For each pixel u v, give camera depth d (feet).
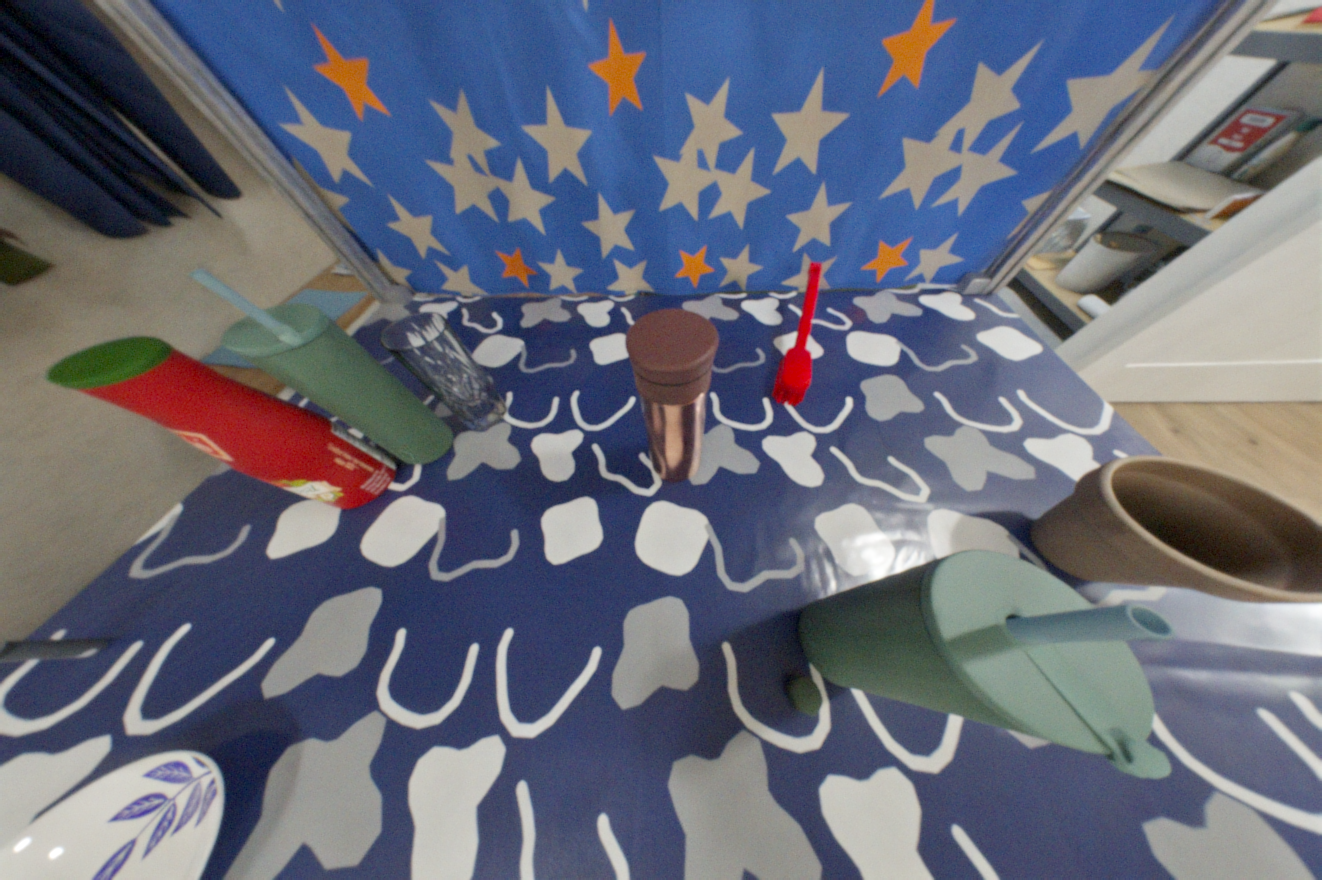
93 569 3.481
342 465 1.177
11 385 3.118
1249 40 4.203
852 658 0.688
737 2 1.193
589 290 2.139
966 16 1.221
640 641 1.003
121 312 3.576
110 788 0.840
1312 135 4.474
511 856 0.781
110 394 0.804
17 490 3.151
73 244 3.368
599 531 1.210
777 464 1.339
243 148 1.538
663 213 1.718
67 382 0.769
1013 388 1.511
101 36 3.214
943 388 1.532
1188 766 0.833
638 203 1.709
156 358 0.823
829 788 0.815
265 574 1.184
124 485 3.604
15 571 3.167
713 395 1.577
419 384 1.713
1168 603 1.016
